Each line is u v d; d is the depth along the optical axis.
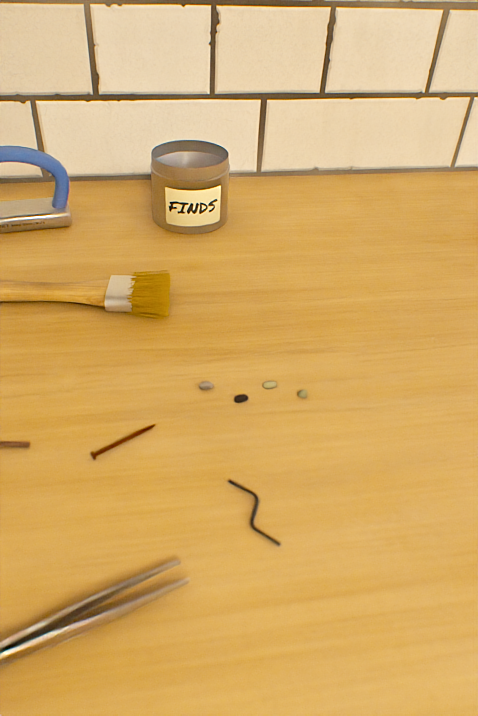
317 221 0.596
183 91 0.616
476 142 0.701
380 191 0.660
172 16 0.570
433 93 0.656
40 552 0.296
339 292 0.494
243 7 0.574
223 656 0.259
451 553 0.304
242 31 0.588
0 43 0.563
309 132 0.664
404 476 0.342
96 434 0.360
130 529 0.308
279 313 0.467
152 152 0.556
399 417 0.380
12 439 0.354
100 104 0.612
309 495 0.329
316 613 0.276
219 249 0.544
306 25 0.593
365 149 0.686
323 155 0.684
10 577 0.285
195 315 0.461
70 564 0.291
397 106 0.659
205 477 0.337
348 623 0.273
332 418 0.377
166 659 0.258
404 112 0.665
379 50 0.618
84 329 0.442
